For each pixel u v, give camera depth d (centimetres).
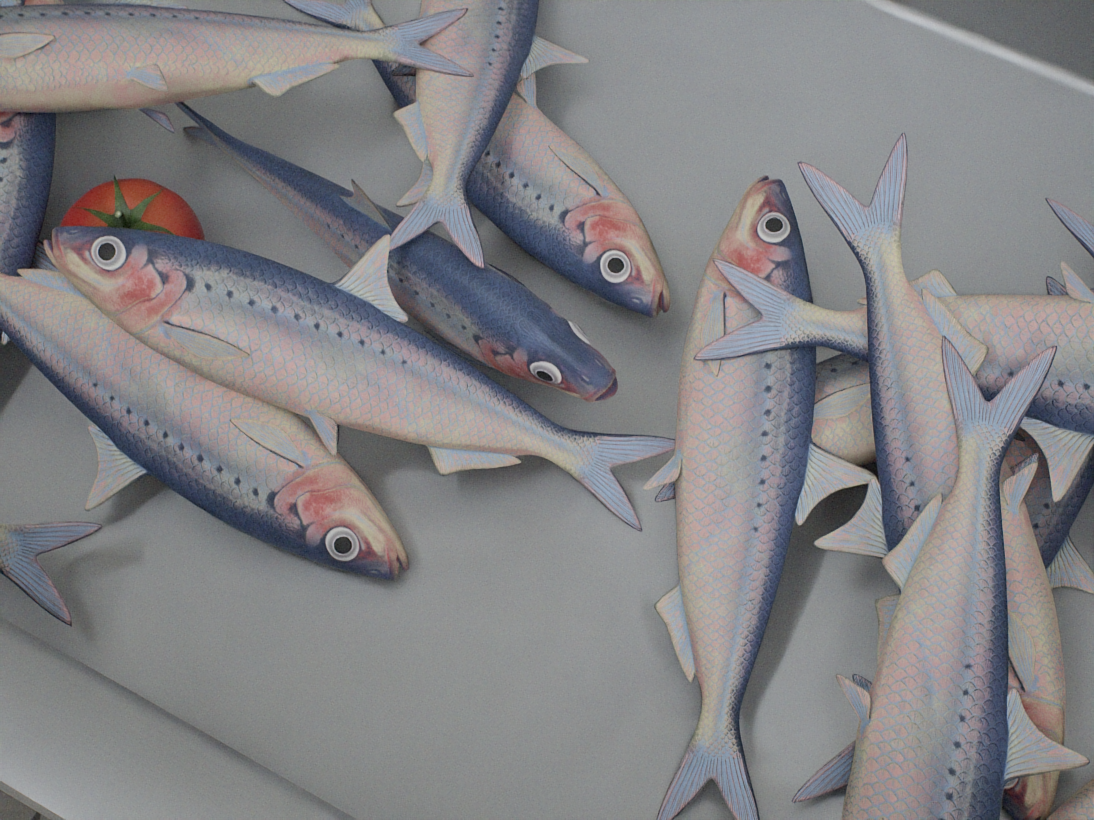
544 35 76.0
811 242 70.8
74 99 65.9
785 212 63.1
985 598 55.7
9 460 66.7
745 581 60.2
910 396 58.3
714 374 61.4
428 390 62.5
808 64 75.1
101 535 65.2
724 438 60.8
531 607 63.6
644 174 72.5
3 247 66.8
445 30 69.7
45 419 67.5
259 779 31.7
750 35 75.9
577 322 69.2
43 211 68.0
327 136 73.6
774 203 63.1
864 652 62.6
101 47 65.5
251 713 61.9
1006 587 56.1
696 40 75.8
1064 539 63.5
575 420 67.2
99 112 74.4
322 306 61.8
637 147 73.2
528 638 63.0
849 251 70.6
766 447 60.8
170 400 63.2
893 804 55.0
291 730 61.6
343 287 62.5
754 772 60.6
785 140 73.2
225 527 65.3
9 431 67.3
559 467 66.2
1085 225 66.9
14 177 67.4
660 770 60.7
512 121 70.1
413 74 71.8
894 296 58.5
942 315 58.5
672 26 76.2
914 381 58.3
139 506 65.7
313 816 31.3
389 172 72.7
